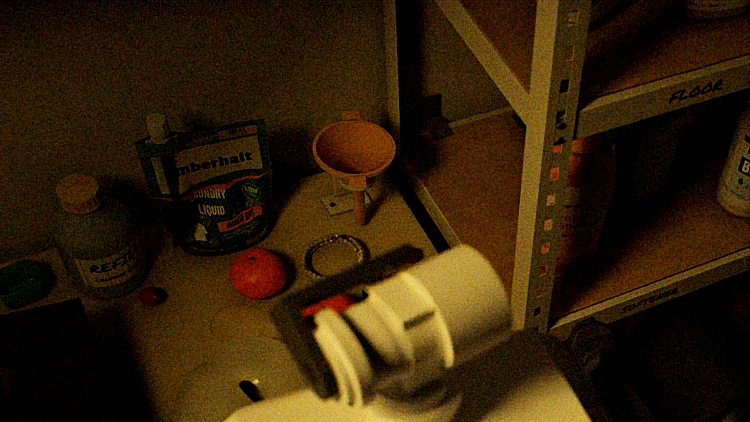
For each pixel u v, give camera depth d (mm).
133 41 1264
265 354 1321
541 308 1382
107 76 1282
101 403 1190
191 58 1322
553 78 1068
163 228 1459
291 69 1411
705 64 1199
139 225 1455
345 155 1430
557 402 752
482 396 749
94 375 1207
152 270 1420
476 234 1501
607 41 1193
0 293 1359
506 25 1181
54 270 1396
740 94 1746
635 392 804
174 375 1341
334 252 1483
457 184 1545
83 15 1209
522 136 1617
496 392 753
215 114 1403
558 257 1458
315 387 648
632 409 796
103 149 1356
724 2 1222
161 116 1278
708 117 1682
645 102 1174
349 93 1492
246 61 1366
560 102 1100
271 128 1468
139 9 1238
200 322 1389
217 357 1326
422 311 647
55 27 1203
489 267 671
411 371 664
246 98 1409
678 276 1521
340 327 626
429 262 670
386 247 1502
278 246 1473
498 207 1534
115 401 1280
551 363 775
